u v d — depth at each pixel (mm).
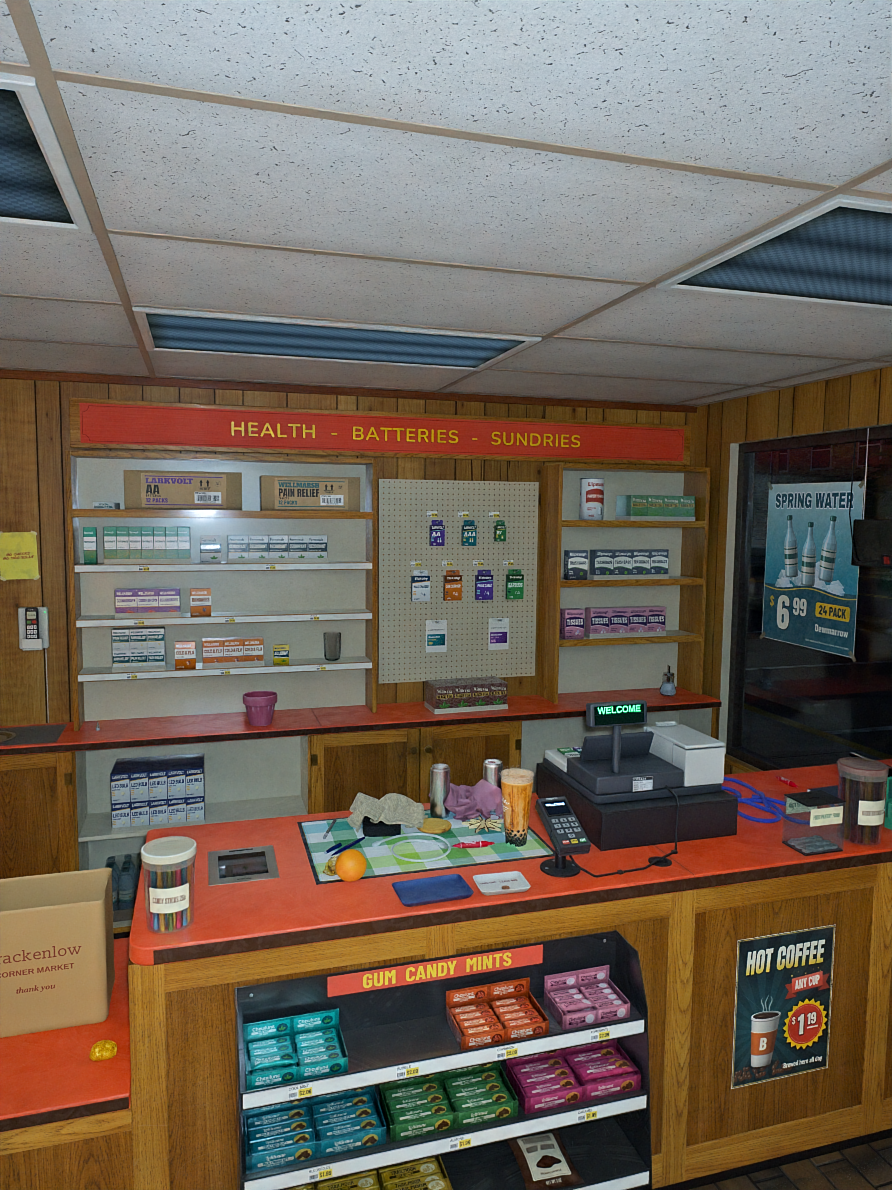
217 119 1156
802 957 2134
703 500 3997
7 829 3117
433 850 2111
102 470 3381
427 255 1759
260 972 1721
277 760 3695
